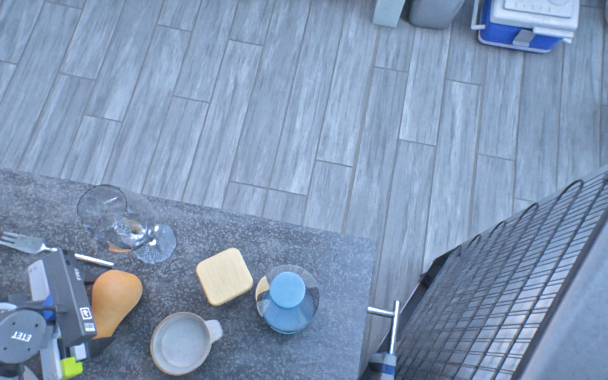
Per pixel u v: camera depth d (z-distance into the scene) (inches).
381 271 66.15
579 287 19.05
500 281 33.64
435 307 46.27
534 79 76.20
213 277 26.51
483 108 74.44
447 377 29.77
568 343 18.39
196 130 72.00
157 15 78.04
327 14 79.06
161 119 72.39
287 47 76.93
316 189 69.60
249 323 29.54
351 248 31.16
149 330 29.28
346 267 30.77
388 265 66.44
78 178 69.14
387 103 74.28
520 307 27.59
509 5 70.88
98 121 71.98
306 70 75.72
